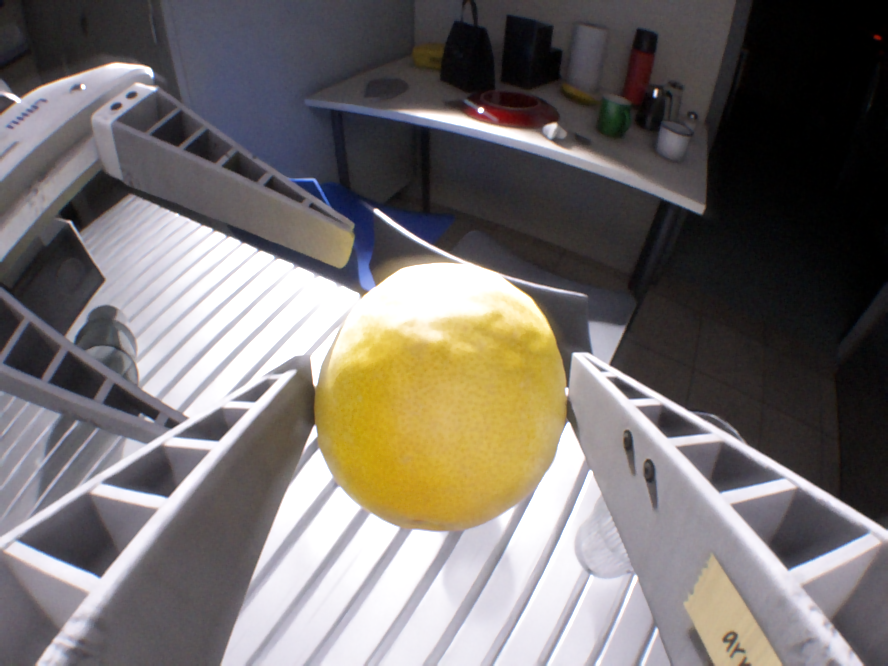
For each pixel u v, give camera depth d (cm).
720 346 150.6
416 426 7.6
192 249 57.1
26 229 9.0
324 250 12.2
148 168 11.2
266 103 106.2
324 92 116.0
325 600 28.7
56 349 7.7
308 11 99.8
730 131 325.0
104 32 76.9
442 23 138.6
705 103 111.9
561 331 57.0
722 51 96.2
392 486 7.7
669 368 143.7
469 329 8.3
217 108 92.7
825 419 126.2
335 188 129.3
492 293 9.3
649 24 103.6
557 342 59.1
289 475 8.0
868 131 214.8
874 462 90.4
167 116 10.8
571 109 108.6
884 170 177.3
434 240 109.8
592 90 120.5
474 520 8.3
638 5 100.7
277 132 115.5
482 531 32.8
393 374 7.9
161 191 11.9
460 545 32.1
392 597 29.1
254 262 53.9
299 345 45.0
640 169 86.1
